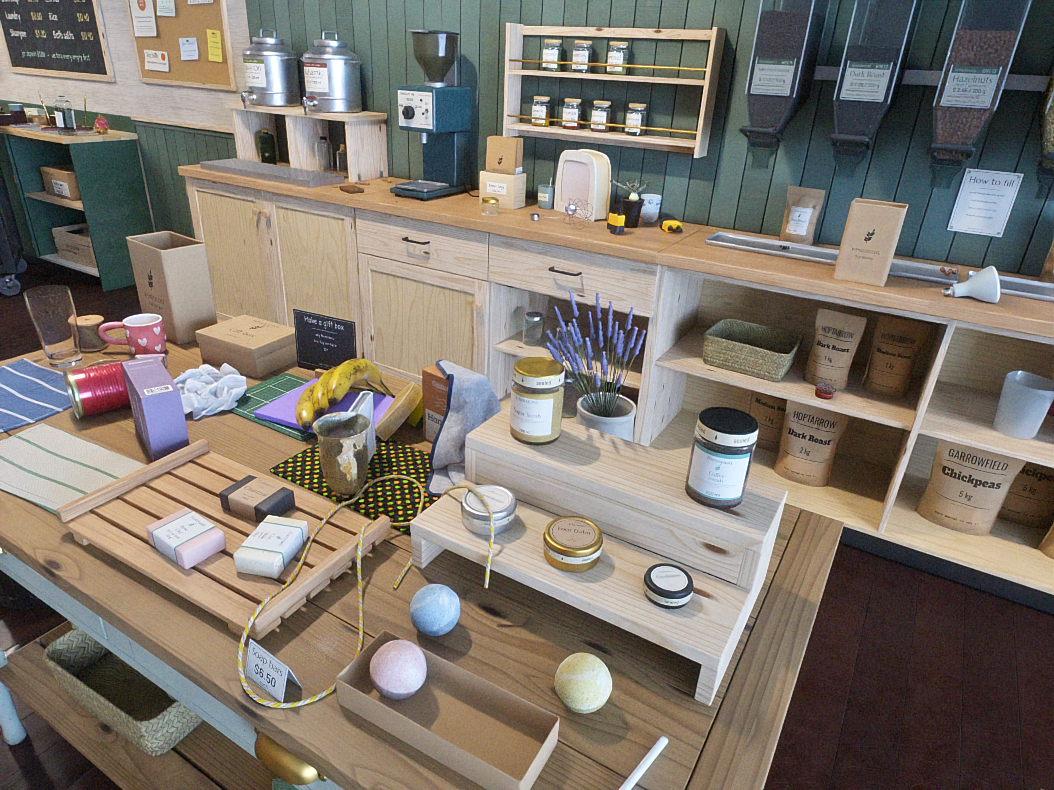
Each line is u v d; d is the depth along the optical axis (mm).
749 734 689
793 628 823
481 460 927
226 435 1173
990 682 1831
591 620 821
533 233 2421
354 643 773
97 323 1450
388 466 1100
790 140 2351
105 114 4341
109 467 1063
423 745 650
